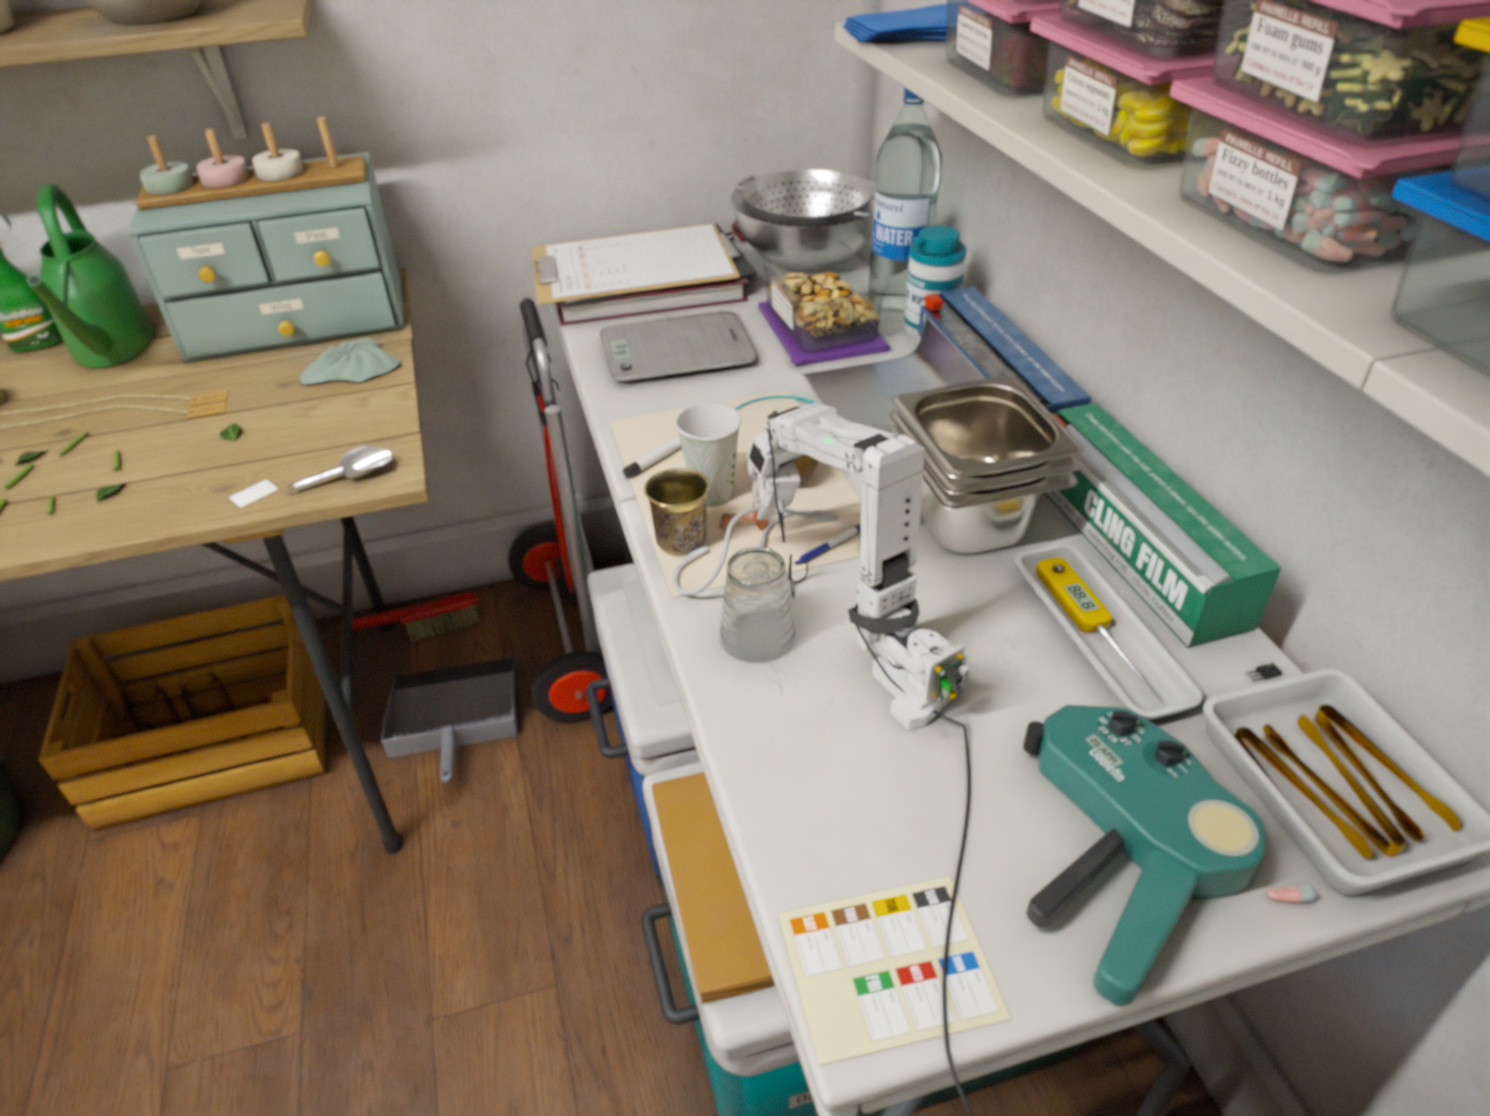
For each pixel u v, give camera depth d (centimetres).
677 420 121.4
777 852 87.9
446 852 175.0
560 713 193.8
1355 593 100.7
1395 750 92.2
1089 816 89.2
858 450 90.7
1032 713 99.2
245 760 179.8
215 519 123.5
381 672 208.5
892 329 160.6
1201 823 83.8
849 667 104.6
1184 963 79.2
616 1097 143.3
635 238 178.8
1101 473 117.8
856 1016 76.6
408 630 214.0
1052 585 110.8
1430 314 69.7
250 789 185.2
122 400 146.0
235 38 134.2
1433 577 91.5
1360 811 89.1
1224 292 76.9
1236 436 112.6
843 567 116.7
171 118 157.4
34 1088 146.1
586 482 221.7
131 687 197.8
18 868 174.6
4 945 163.5
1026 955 80.1
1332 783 91.4
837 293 155.6
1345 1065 116.0
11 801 178.2
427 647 213.8
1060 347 143.6
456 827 178.9
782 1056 114.8
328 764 190.4
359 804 183.2
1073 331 139.6
